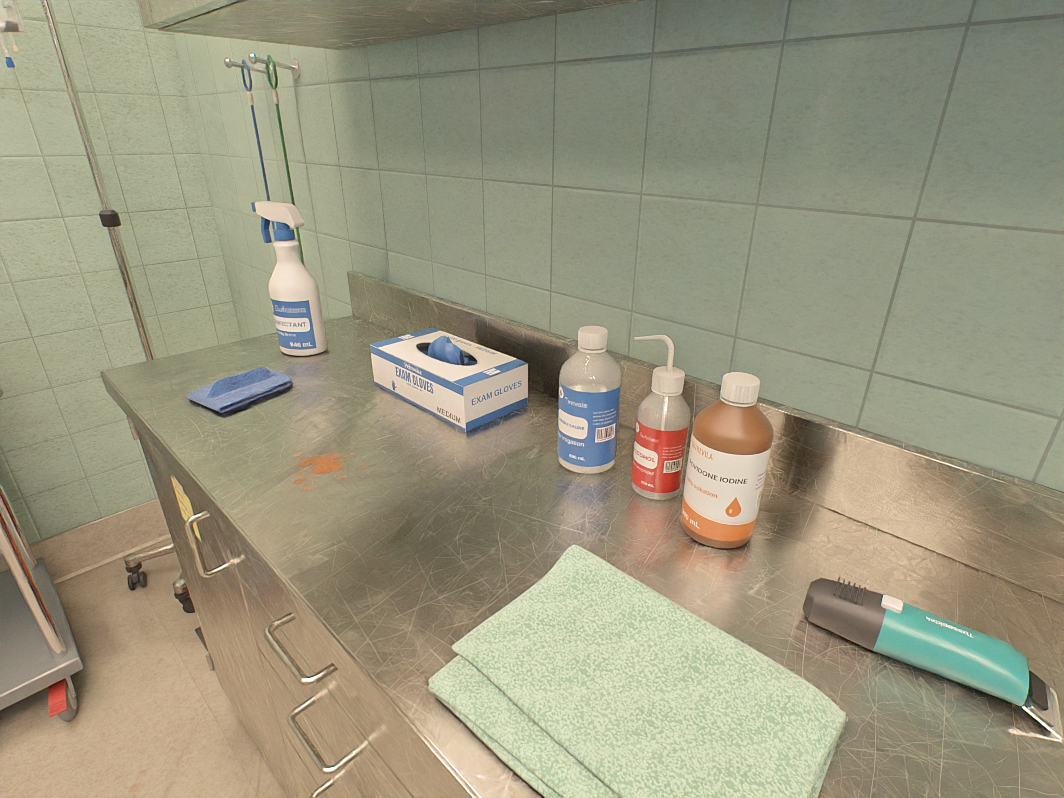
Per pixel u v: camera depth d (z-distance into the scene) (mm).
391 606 513
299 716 797
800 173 586
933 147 505
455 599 522
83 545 1819
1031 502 516
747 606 517
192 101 1647
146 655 1542
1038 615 511
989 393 530
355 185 1178
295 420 839
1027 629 496
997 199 485
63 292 1596
